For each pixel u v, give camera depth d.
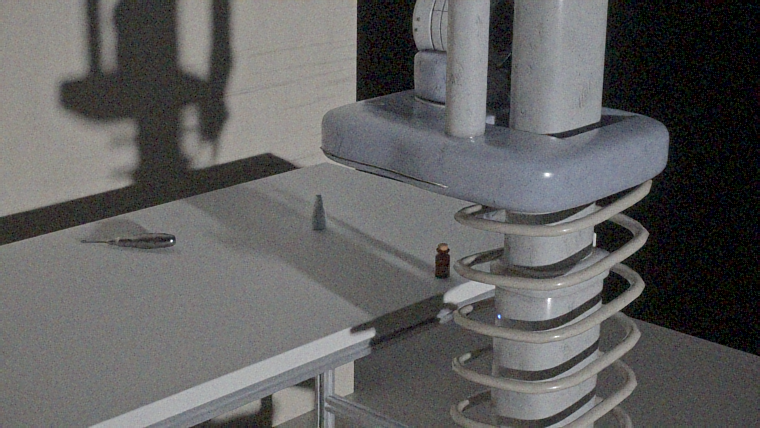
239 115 3.205
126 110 2.962
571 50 1.758
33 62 2.766
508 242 1.858
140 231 2.579
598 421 3.569
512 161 1.659
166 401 1.884
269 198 2.794
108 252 2.462
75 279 2.326
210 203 2.756
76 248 2.481
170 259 2.430
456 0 1.687
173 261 2.420
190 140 3.112
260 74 3.227
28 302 2.221
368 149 1.812
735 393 3.745
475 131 1.732
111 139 2.949
